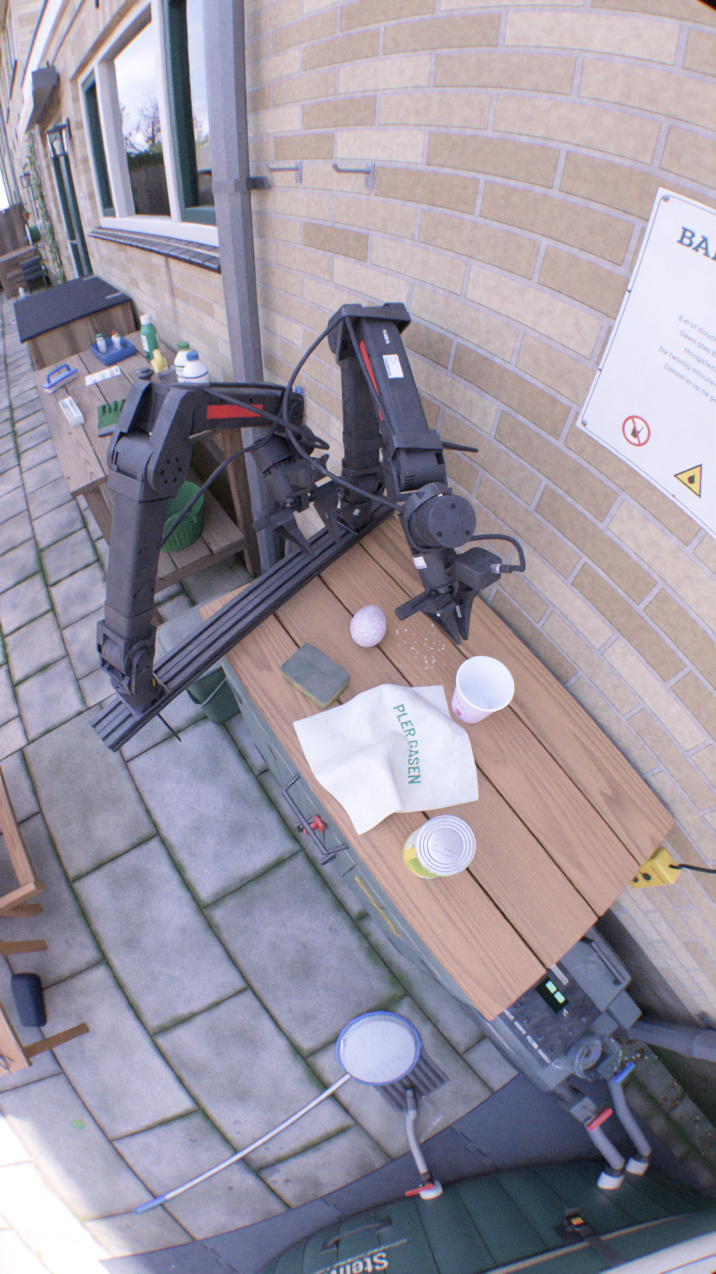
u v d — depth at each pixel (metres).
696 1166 0.590
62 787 1.469
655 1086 0.866
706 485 0.380
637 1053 0.958
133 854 1.366
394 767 0.648
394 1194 0.737
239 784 1.517
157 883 1.321
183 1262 0.500
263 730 0.886
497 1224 0.473
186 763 1.549
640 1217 0.334
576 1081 0.930
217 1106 0.924
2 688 1.667
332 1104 0.949
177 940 1.226
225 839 1.415
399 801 0.586
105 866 1.335
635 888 0.736
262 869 1.368
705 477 0.376
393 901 0.574
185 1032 1.060
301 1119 0.915
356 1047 1.024
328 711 0.707
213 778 1.525
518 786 0.646
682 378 0.340
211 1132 0.865
